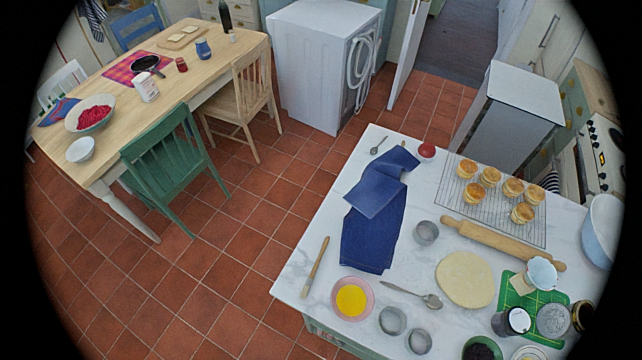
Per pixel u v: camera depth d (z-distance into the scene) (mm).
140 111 1326
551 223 818
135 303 1453
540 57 2176
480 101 1505
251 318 1444
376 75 2887
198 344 1348
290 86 2163
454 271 706
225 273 1592
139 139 1064
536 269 660
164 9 3239
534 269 663
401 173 933
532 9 1997
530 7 1984
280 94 2302
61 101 1362
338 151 2208
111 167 1195
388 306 672
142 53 1697
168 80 1494
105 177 1182
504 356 590
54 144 1185
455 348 609
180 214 1824
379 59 2794
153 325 1388
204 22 1977
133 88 1453
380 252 754
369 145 1011
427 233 797
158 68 1572
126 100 1385
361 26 1722
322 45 1719
